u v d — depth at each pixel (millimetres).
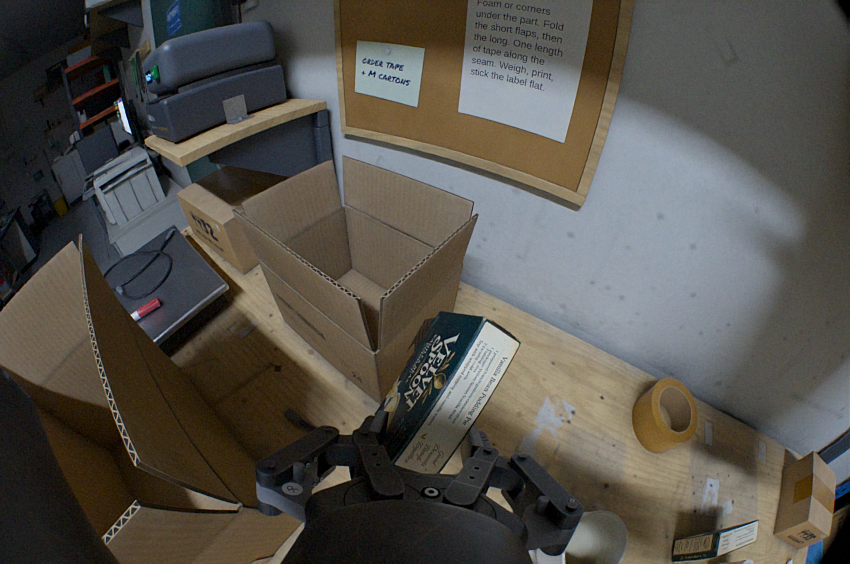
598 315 385
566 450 286
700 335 273
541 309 451
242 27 316
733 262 203
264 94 414
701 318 264
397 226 379
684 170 209
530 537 71
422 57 319
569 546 190
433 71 325
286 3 371
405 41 316
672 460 237
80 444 167
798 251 118
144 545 51
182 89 298
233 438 280
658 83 182
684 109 176
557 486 94
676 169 216
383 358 270
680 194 226
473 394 163
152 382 164
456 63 301
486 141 344
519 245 413
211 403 325
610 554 149
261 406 332
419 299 268
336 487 91
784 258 139
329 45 390
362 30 336
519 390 355
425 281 254
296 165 481
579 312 405
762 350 192
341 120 463
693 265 248
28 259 1696
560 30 209
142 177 1179
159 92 331
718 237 209
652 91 191
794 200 107
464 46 282
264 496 85
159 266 448
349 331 255
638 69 188
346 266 503
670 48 150
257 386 352
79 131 1393
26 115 1512
